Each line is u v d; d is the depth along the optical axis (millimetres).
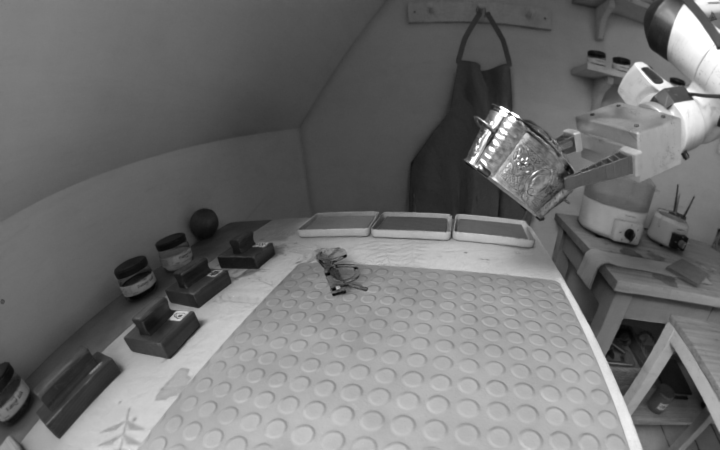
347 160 1115
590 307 1260
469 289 374
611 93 726
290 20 494
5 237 224
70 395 216
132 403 243
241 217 825
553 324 308
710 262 710
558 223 1002
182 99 438
